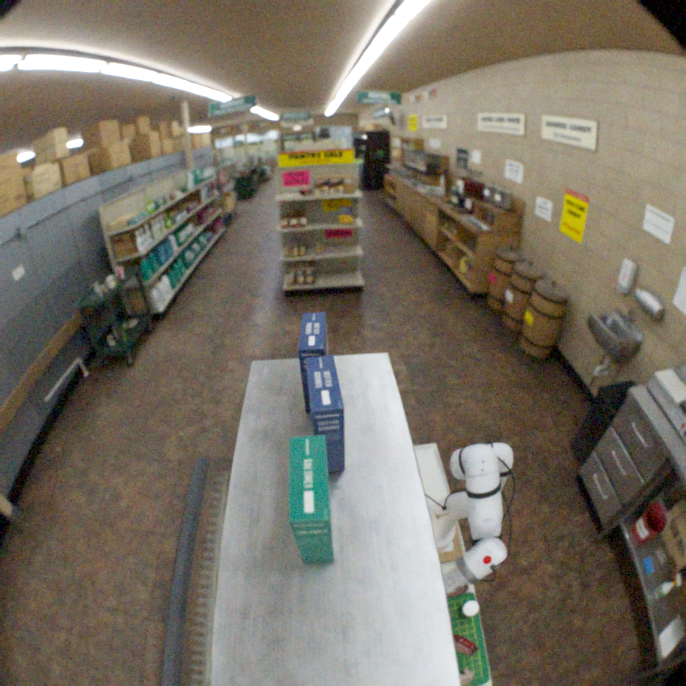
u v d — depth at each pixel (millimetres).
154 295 3737
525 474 1975
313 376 677
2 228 1662
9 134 1956
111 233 3149
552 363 2894
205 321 3798
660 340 1492
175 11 1197
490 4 1131
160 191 4468
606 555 1309
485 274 3737
